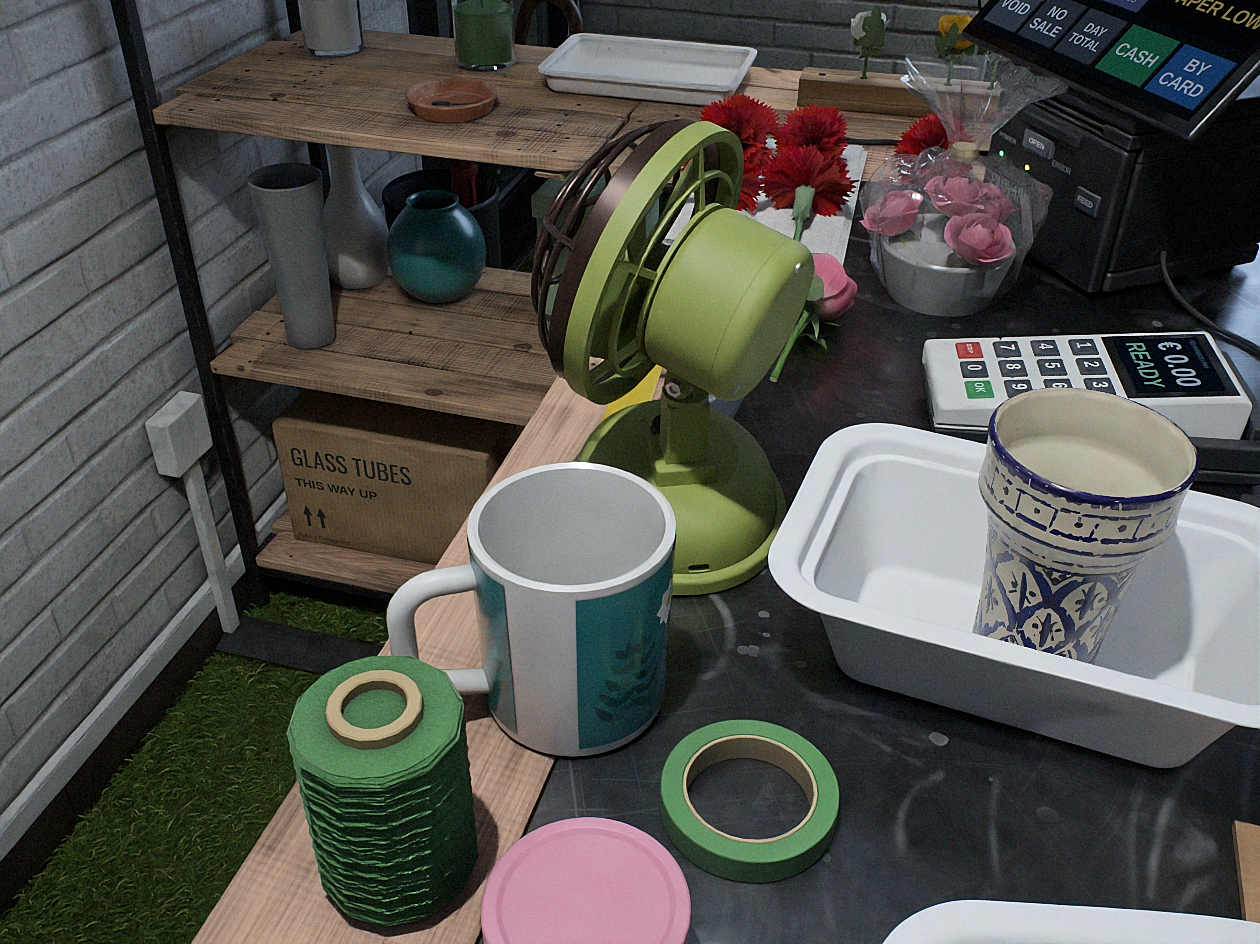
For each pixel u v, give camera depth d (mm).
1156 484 490
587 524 512
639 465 592
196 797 1591
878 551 584
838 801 458
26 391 1353
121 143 1433
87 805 1571
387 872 402
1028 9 838
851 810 471
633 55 1575
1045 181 835
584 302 480
